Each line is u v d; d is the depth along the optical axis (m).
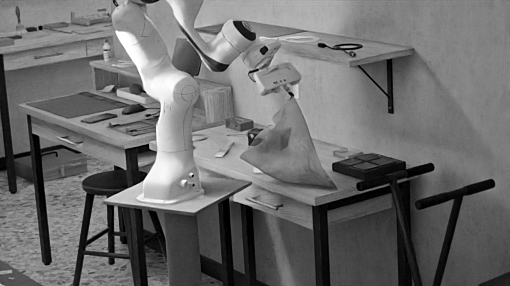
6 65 6.523
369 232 4.343
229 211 4.993
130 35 3.639
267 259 4.916
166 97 3.697
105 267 5.471
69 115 5.096
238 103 4.874
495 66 3.691
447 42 3.840
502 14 3.627
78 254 5.207
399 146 4.122
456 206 3.626
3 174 7.073
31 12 7.114
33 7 7.116
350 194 3.892
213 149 4.443
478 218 3.875
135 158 4.690
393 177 3.793
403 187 4.050
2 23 7.022
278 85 3.902
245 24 3.896
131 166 4.686
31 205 6.450
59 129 5.141
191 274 3.885
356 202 3.940
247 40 3.869
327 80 4.376
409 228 4.098
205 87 4.867
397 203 3.792
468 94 3.807
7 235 5.988
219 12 4.863
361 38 4.178
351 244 4.443
